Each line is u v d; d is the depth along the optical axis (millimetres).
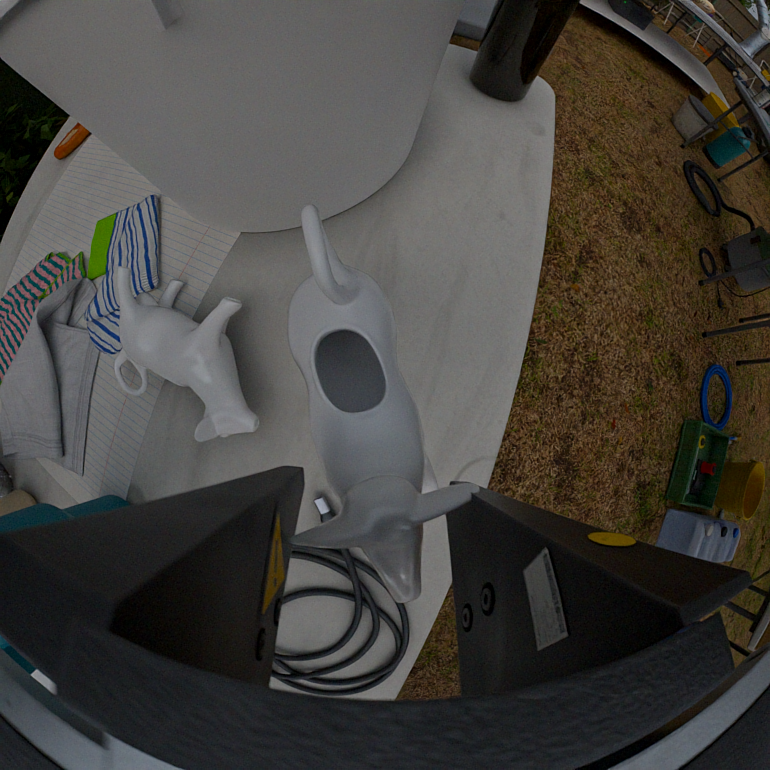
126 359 238
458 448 271
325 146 165
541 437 1040
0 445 240
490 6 288
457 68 279
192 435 259
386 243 271
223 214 222
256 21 62
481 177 277
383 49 102
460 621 79
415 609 268
